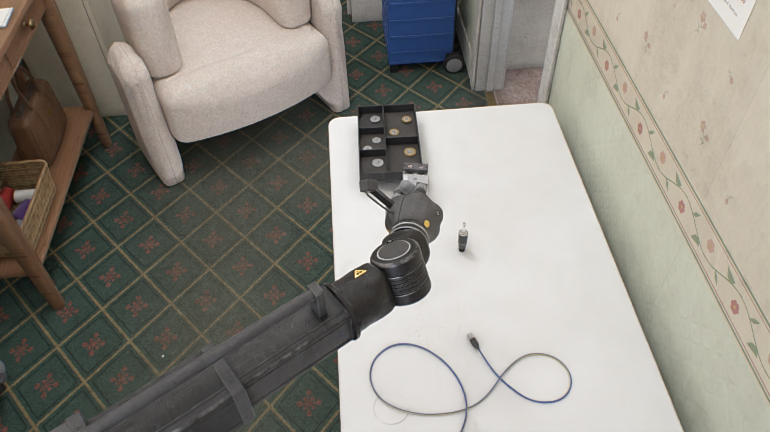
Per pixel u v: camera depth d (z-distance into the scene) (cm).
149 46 225.4
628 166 135.6
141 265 233.4
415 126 160.7
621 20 133.4
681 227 115.3
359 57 315.0
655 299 127.9
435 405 115.7
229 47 247.6
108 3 274.8
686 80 109.6
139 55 230.0
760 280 93.5
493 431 112.2
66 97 281.2
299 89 254.0
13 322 218.6
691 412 116.9
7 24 196.5
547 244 139.4
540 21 287.9
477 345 122.4
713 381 108.5
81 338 213.7
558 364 120.4
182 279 228.7
